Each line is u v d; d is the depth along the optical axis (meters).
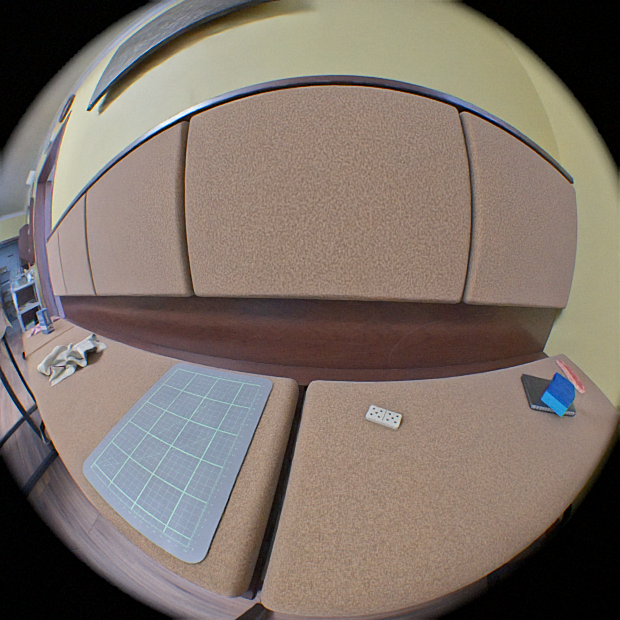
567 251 0.162
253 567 0.056
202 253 0.310
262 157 0.241
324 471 0.160
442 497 0.098
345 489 0.137
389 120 0.191
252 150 0.238
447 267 0.261
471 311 0.319
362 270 0.286
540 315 0.277
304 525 0.100
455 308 0.323
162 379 0.283
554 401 0.103
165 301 0.415
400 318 0.349
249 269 0.310
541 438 0.084
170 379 0.286
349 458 0.174
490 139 0.152
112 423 0.162
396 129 0.196
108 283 0.380
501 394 0.201
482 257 0.241
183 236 0.312
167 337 0.458
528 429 0.114
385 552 0.060
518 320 0.300
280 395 0.278
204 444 0.180
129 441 0.147
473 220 0.233
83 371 0.241
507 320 0.307
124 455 0.124
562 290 0.199
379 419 0.216
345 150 0.224
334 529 0.094
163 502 0.091
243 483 0.142
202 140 0.233
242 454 0.176
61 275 0.449
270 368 0.413
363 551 0.066
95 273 0.380
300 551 0.072
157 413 0.209
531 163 0.132
